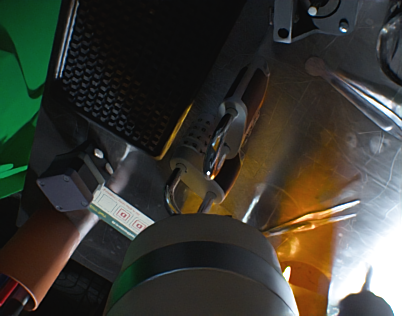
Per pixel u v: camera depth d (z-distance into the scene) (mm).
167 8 356
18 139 1082
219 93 396
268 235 479
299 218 451
